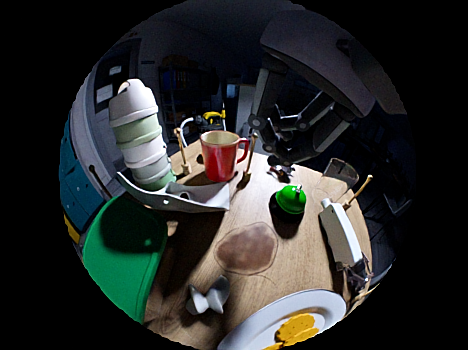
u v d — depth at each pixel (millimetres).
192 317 54
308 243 141
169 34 733
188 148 341
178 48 1129
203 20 742
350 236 100
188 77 1448
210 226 157
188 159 291
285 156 115
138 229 82
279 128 125
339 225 123
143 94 96
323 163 1938
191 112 1948
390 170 627
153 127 134
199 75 1961
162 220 95
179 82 1344
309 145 90
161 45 812
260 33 1275
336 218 133
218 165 198
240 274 108
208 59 1965
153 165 155
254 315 58
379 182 1724
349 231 107
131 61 595
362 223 157
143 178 154
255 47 2096
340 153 2692
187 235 140
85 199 428
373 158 852
